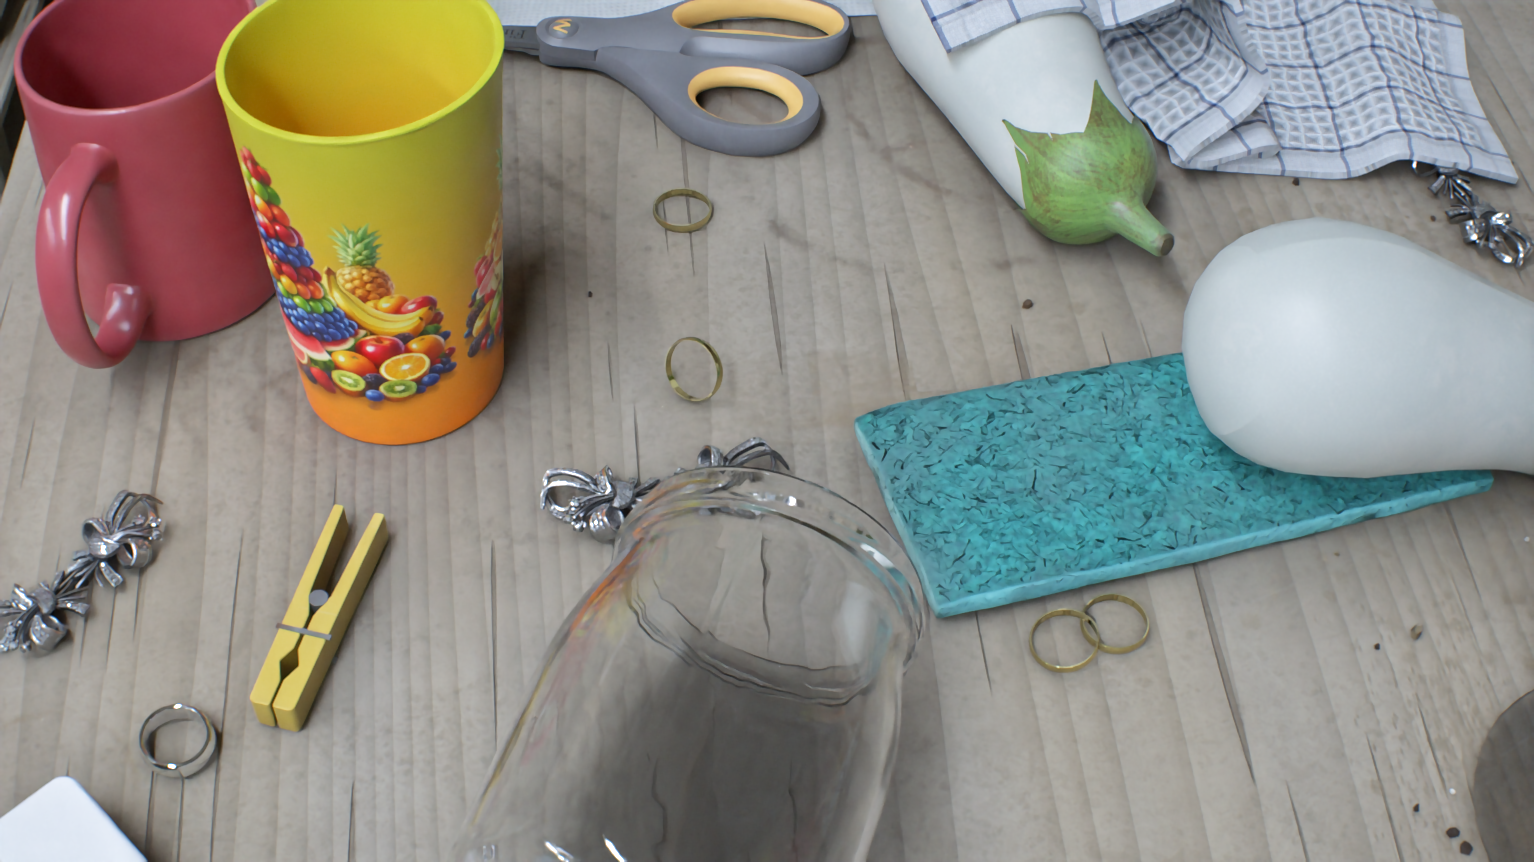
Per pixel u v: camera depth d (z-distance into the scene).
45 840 0.460
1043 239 0.656
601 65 0.704
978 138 0.648
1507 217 0.660
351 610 0.538
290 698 0.507
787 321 0.625
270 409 0.594
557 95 0.704
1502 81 0.733
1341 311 0.511
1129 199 0.621
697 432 0.592
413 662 0.531
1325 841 0.496
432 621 0.541
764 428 0.594
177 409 0.594
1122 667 0.535
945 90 0.657
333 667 0.529
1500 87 0.730
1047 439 0.576
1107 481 0.566
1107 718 0.523
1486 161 0.681
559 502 0.572
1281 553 0.564
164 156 0.558
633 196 0.665
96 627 0.535
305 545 0.558
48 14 0.578
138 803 0.495
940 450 0.572
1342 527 0.571
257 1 0.745
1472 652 0.539
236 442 0.585
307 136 0.488
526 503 0.571
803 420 0.596
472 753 0.511
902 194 0.669
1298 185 0.681
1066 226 0.629
